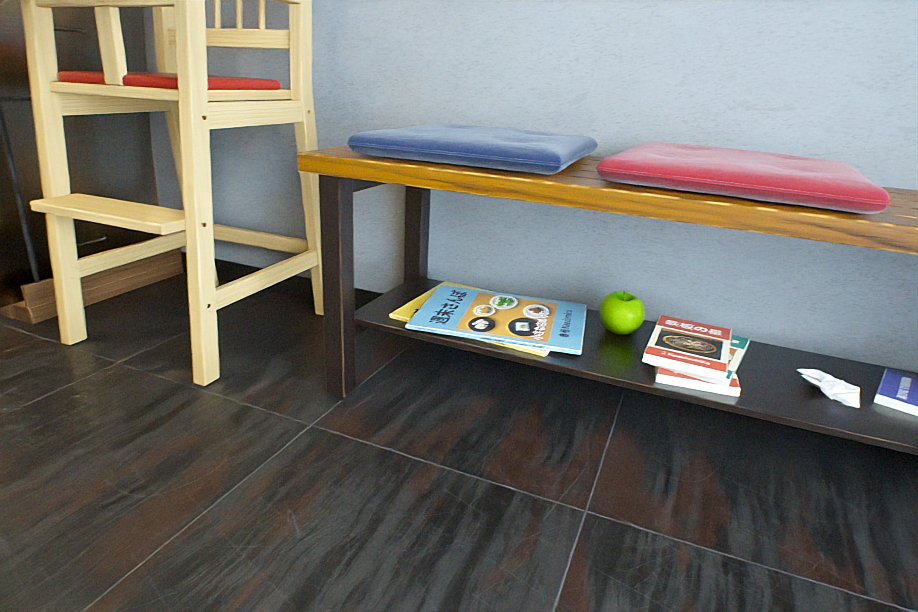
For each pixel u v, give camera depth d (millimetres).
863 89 868
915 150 867
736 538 744
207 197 947
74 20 1181
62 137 1049
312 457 856
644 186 744
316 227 1250
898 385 835
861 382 866
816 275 976
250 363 1118
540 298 1094
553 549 711
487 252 1206
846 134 896
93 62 1244
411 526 736
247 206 1422
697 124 975
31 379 1016
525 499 795
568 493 811
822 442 963
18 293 1237
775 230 653
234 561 667
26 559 650
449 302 1049
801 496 829
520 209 1148
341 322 964
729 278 1034
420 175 806
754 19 895
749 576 685
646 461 890
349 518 743
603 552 711
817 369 901
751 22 898
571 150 827
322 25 1187
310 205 1228
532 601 638
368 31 1152
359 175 845
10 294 1221
